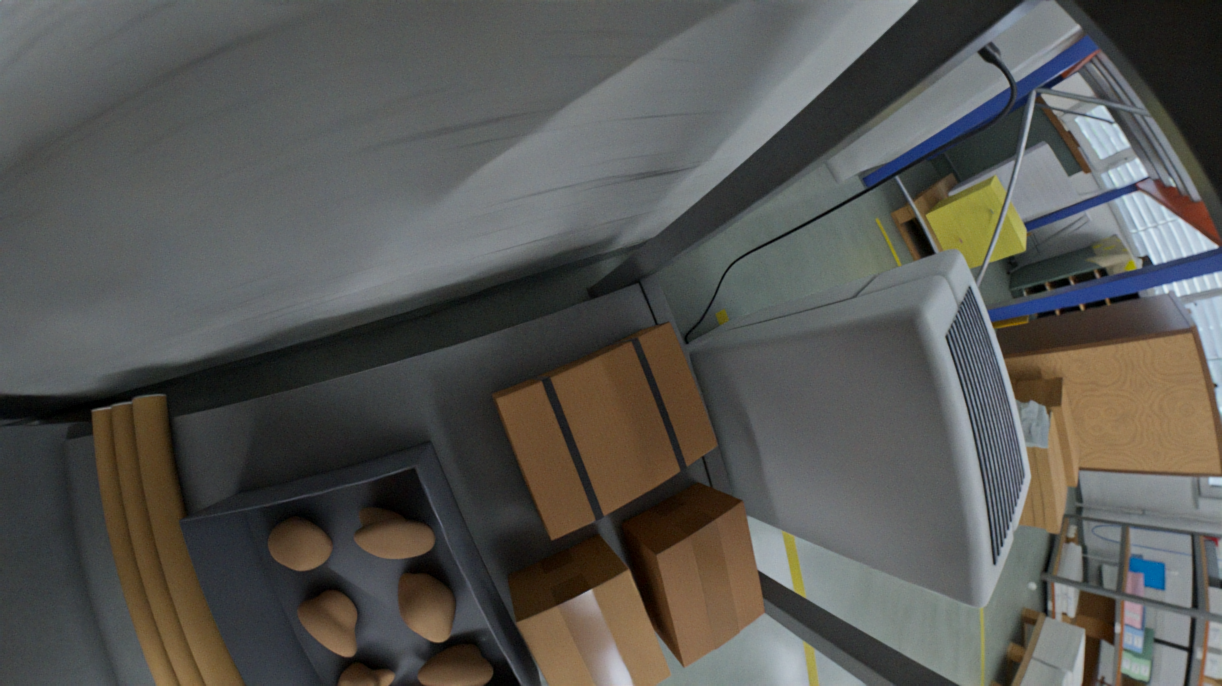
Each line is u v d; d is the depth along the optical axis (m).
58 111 0.069
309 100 0.142
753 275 0.799
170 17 0.072
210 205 0.174
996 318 0.543
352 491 0.386
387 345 0.665
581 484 0.344
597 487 0.343
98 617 0.213
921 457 0.165
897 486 0.186
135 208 0.140
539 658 0.241
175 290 0.243
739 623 0.252
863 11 0.147
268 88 0.124
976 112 0.493
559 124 0.236
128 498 0.278
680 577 0.282
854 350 0.247
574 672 0.233
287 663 0.239
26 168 0.075
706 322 0.738
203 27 0.083
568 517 0.329
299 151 0.172
